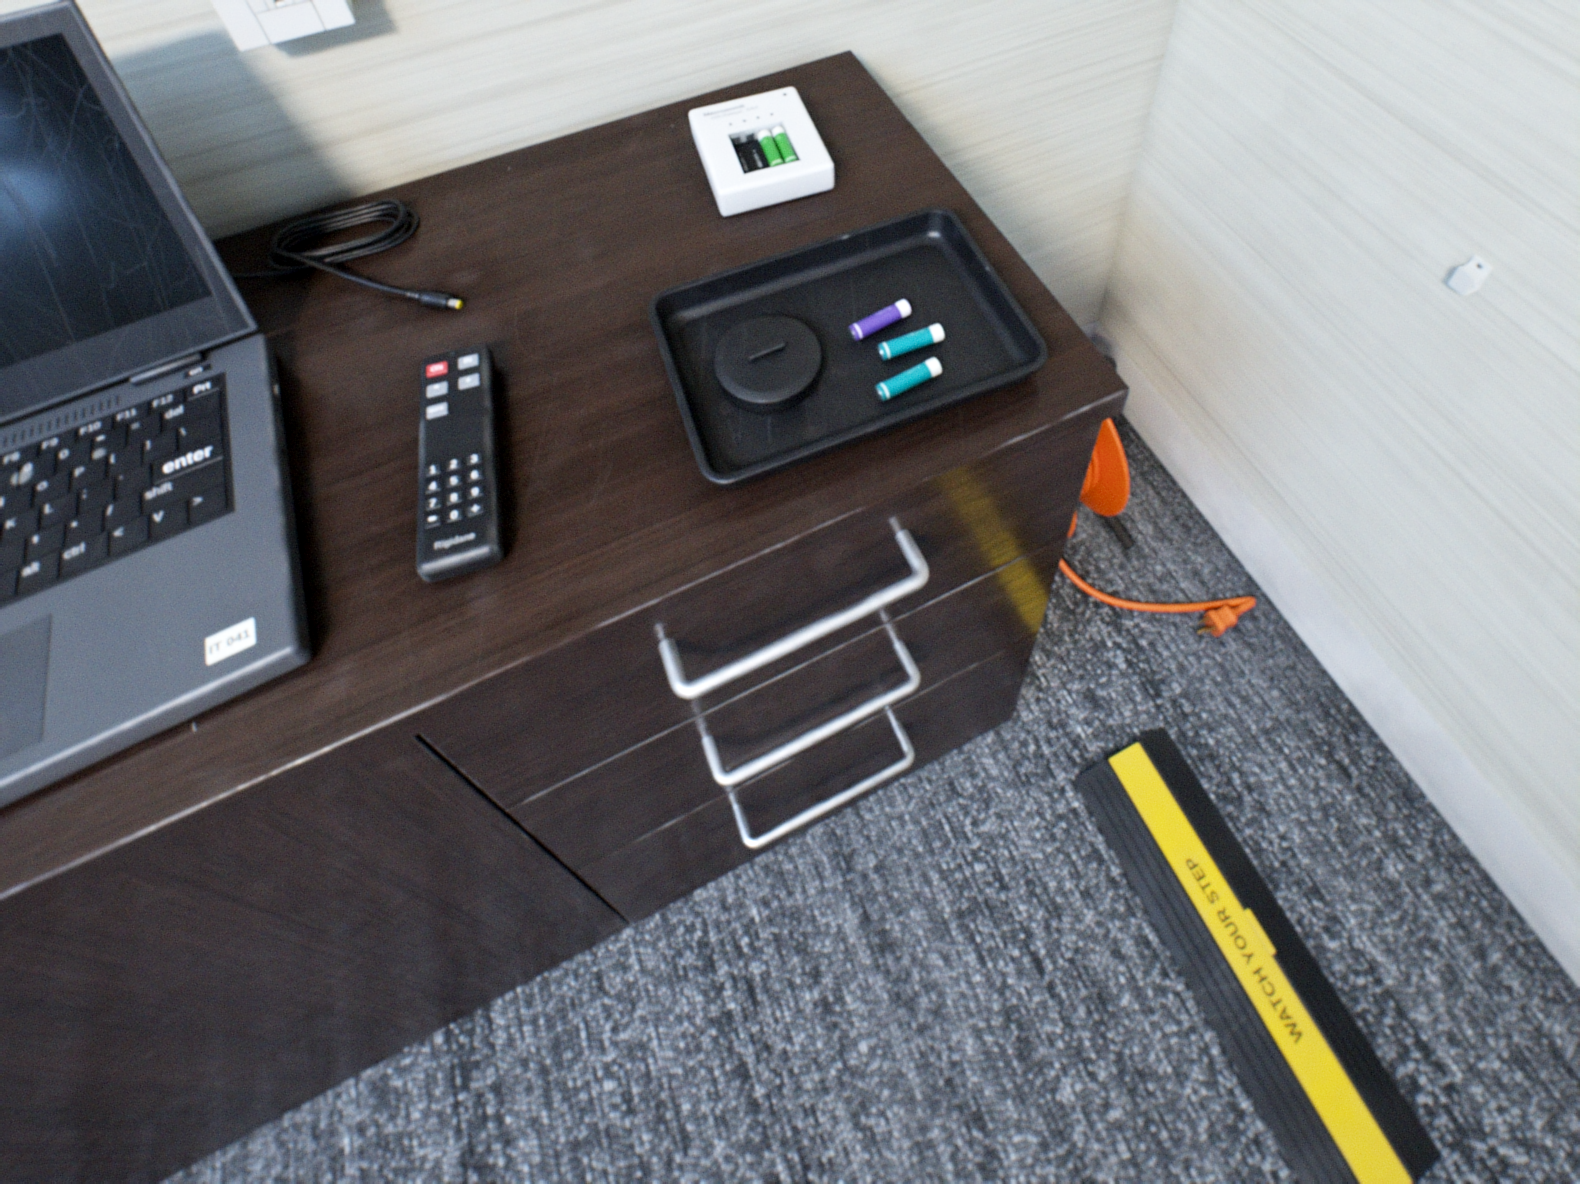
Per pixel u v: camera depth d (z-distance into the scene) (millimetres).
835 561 595
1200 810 1058
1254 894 1003
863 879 1035
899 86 940
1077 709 1148
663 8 769
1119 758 1092
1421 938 982
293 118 697
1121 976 969
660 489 550
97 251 559
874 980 974
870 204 711
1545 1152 870
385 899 639
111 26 606
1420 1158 861
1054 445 623
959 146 1039
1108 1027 942
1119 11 1006
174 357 594
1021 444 571
